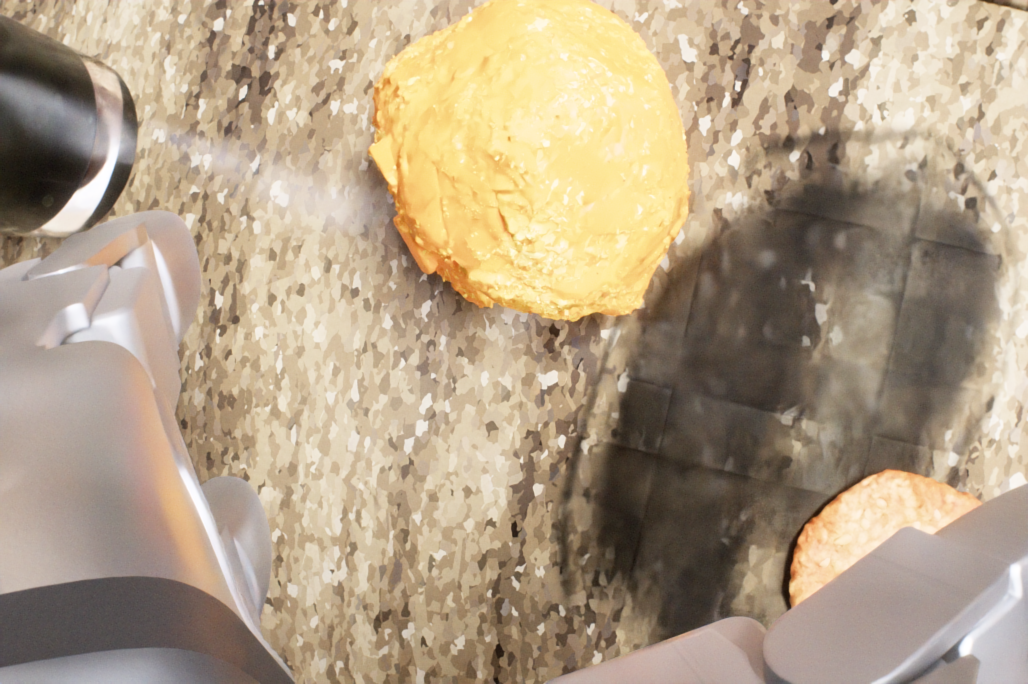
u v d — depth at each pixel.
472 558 0.276
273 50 0.294
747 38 0.257
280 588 0.292
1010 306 0.238
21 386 0.099
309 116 0.291
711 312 0.259
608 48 0.208
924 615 0.093
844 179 0.249
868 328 0.248
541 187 0.200
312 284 0.290
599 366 0.266
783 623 0.097
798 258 0.252
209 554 0.086
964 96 0.241
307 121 0.291
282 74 0.293
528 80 0.197
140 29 0.308
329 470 0.288
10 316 0.132
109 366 0.103
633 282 0.225
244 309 0.296
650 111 0.204
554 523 0.270
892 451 0.246
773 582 0.253
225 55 0.299
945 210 0.242
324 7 0.290
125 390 0.100
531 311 0.232
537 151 0.197
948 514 0.236
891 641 0.091
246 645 0.072
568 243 0.209
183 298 0.182
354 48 0.287
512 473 0.273
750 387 0.256
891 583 0.099
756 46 0.256
